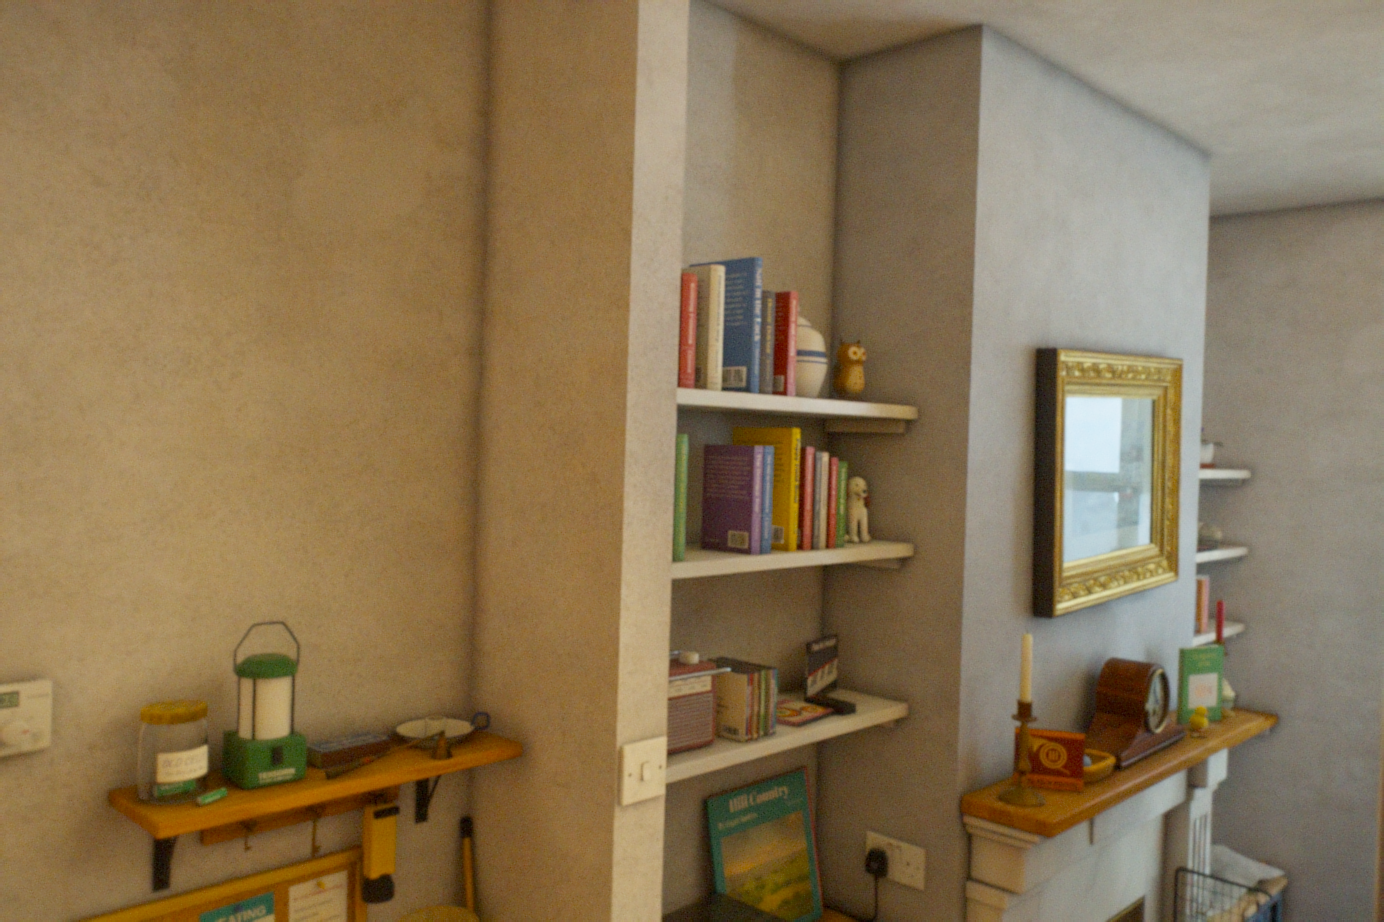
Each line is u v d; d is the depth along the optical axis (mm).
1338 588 3697
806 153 2422
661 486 1629
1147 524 2898
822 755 2507
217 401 1514
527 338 1737
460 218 1786
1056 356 2421
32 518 1356
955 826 2269
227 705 1537
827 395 2504
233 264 1524
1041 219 2455
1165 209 2957
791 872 2370
